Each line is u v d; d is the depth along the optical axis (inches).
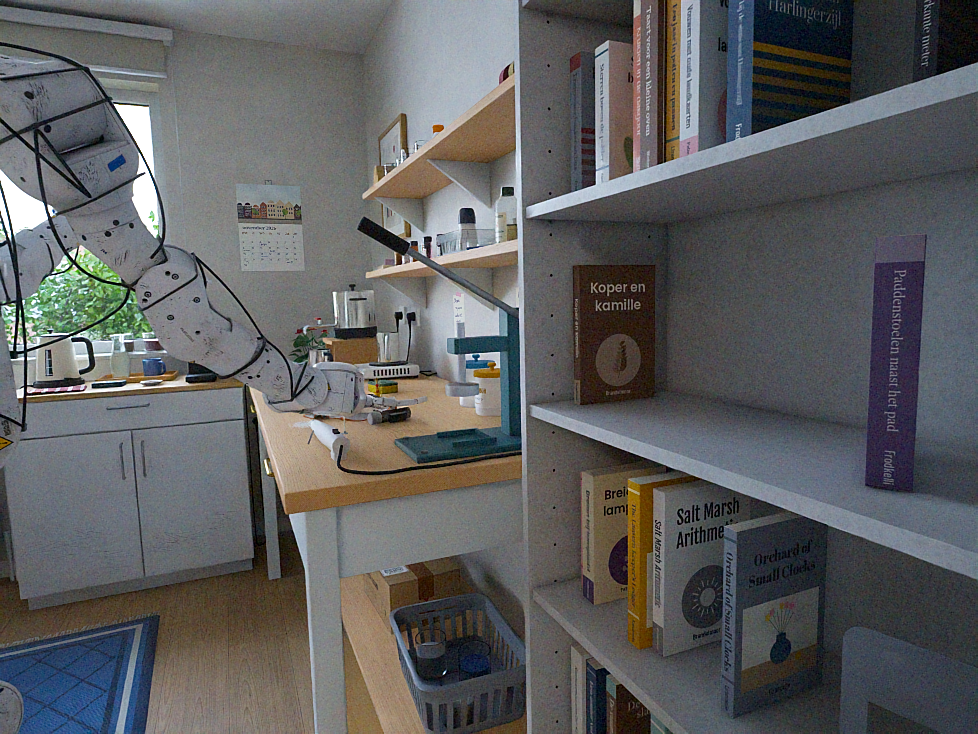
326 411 44.56
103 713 70.21
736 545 26.29
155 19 105.91
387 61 106.45
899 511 18.55
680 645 32.28
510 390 47.37
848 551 30.72
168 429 98.35
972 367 25.04
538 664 40.57
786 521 27.41
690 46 26.79
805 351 32.24
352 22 108.91
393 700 57.16
